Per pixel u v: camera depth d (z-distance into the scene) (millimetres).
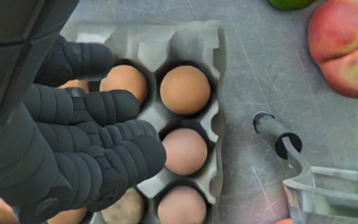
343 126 463
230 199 474
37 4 57
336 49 386
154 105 427
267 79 461
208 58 409
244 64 461
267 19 455
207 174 426
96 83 441
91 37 421
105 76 177
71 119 153
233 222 477
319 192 168
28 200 96
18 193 92
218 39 443
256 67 460
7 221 425
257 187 472
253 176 471
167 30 430
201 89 407
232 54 460
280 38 457
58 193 102
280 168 470
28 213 100
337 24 380
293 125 465
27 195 94
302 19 454
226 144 469
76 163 111
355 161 466
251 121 466
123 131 146
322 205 167
